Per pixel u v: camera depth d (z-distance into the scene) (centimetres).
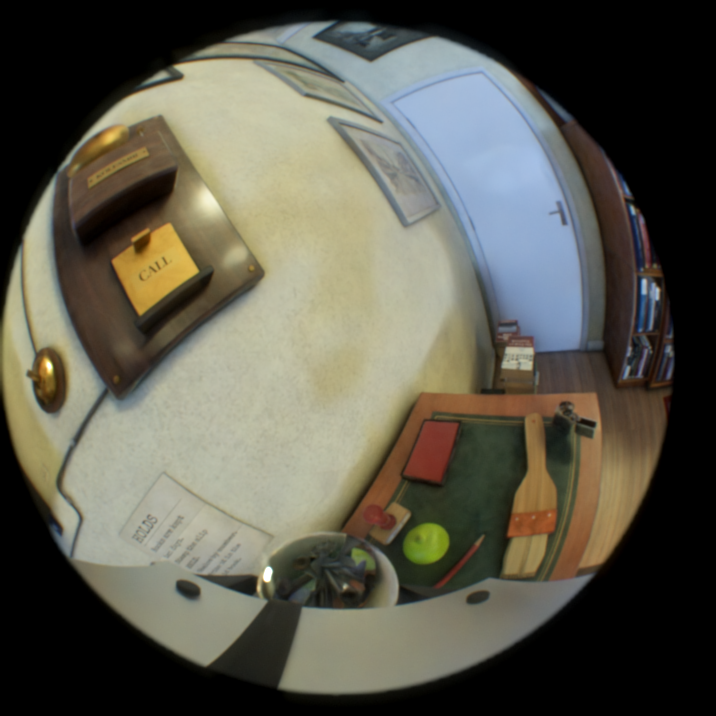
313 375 27.0
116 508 8.6
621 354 35.1
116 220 8.6
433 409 35.8
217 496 17.3
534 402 22.9
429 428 31.8
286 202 24.6
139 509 10.6
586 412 14.2
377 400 35.3
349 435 30.7
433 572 13.8
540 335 104.4
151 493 12.2
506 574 7.8
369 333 34.6
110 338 10.3
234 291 18.5
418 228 54.1
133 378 11.8
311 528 24.8
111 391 10.3
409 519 22.1
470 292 93.0
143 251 11.1
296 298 25.7
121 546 6.6
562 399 19.1
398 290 41.8
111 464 9.9
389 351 38.2
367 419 33.5
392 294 40.1
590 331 68.6
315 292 27.7
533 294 93.1
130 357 11.7
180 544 12.4
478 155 58.4
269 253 23.2
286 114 23.1
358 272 33.7
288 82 20.5
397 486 27.6
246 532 18.3
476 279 113.8
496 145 46.0
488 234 90.9
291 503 23.3
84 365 9.1
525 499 13.4
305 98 26.2
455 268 77.0
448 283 66.6
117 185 5.8
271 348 23.3
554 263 70.1
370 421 33.9
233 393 20.1
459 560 13.3
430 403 37.3
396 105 55.0
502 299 111.8
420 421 35.4
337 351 29.8
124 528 8.2
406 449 32.4
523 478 16.5
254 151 20.3
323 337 28.3
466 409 31.3
